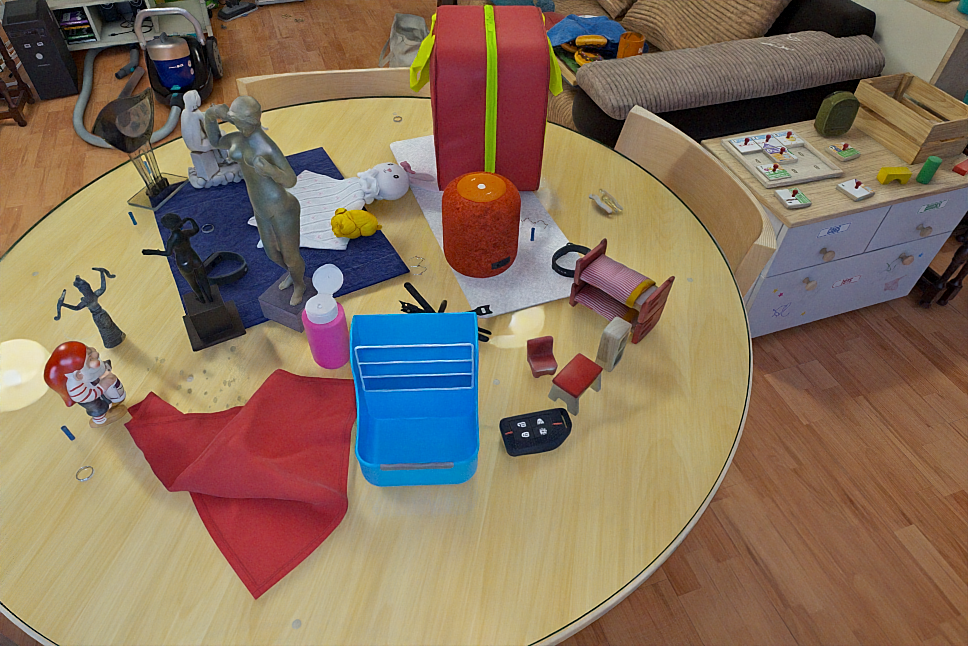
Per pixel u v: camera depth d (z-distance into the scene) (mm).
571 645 1325
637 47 2042
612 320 835
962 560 1459
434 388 763
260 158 704
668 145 1288
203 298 867
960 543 1488
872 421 1726
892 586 1417
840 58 1818
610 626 1352
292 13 3675
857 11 1860
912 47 1845
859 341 1930
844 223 1614
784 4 1964
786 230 1556
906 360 1879
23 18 2703
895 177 1625
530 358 857
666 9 2167
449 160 1069
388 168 1118
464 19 1033
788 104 1831
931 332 1959
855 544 1484
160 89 2813
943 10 1739
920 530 1509
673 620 1362
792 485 1589
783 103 1824
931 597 1401
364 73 1474
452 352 773
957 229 2200
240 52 3305
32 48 2769
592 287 931
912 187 1633
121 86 3031
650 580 1421
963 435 1697
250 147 722
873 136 1794
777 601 1392
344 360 853
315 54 3297
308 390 840
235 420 771
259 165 708
